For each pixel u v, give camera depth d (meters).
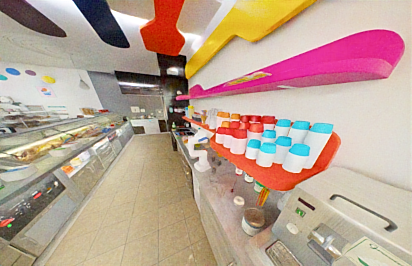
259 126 0.655
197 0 1.049
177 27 1.427
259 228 0.530
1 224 0.784
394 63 0.352
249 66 0.922
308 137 0.517
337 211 0.276
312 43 0.548
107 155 2.340
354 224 0.255
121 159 2.746
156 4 1.058
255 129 0.665
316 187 0.351
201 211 1.126
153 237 1.166
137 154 3.029
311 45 0.552
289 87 0.592
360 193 0.331
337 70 0.329
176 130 2.751
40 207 1.031
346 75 0.358
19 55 2.577
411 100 0.359
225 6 1.048
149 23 1.329
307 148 0.466
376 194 0.328
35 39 1.881
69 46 2.087
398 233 0.227
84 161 1.765
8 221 0.811
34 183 0.958
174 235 1.188
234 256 0.534
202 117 1.617
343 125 0.504
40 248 0.973
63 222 1.204
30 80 3.292
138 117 4.879
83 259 0.993
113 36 1.552
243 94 1.046
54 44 2.029
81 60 2.786
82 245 1.089
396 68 0.372
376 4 0.383
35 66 3.226
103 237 1.157
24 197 0.936
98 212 1.418
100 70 3.667
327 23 0.492
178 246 1.097
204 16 1.239
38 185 1.049
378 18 0.384
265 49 0.771
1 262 0.757
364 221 0.250
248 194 0.837
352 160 0.499
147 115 5.008
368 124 0.443
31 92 3.392
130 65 3.112
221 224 0.625
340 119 0.509
